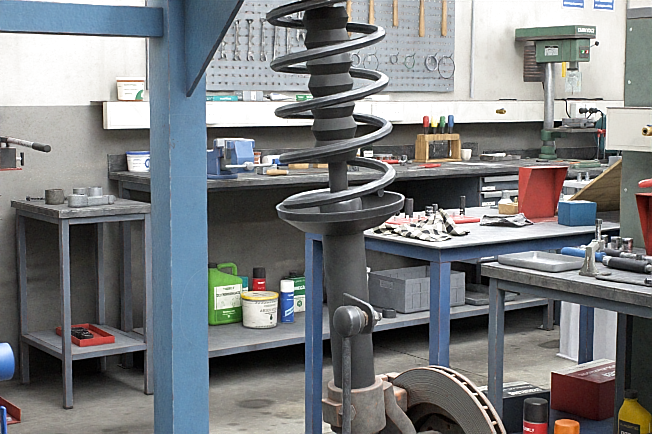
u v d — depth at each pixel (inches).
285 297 206.44
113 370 199.01
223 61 209.37
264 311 201.48
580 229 128.64
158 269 61.27
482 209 150.62
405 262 241.86
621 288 98.69
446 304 116.96
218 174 181.02
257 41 213.43
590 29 241.72
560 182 139.46
